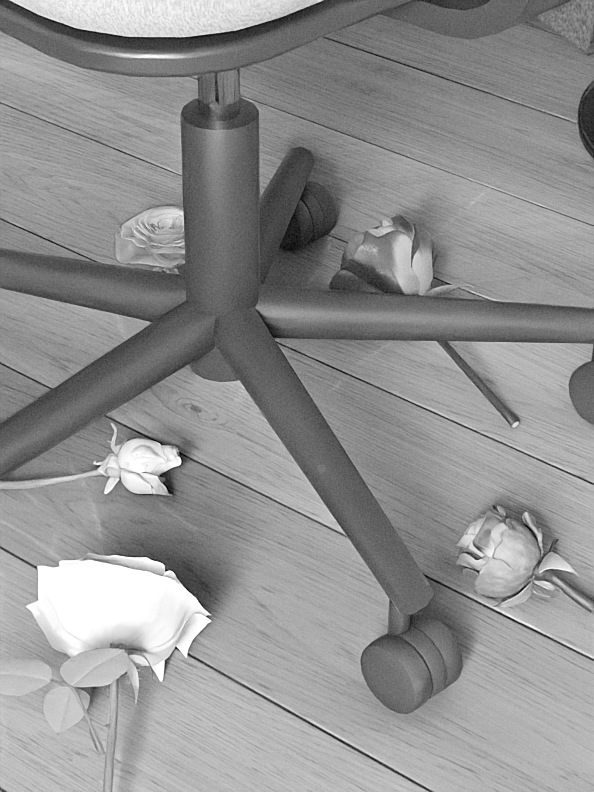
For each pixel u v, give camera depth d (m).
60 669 1.099
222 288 1.296
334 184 1.715
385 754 1.149
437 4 1.018
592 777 1.135
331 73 1.899
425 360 1.490
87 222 1.658
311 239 1.614
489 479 1.369
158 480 1.326
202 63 0.926
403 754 1.150
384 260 1.479
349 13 0.971
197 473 1.372
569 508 1.342
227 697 1.188
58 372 1.473
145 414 1.429
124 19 0.908
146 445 1.335
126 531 1.318
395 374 1.474
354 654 1.220
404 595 1.139
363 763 1.143
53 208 1.677
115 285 1.358
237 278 1.295
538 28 1.991
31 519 1.328
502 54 1.936
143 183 1.715
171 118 1.817
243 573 1.283
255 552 1.301
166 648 1.157
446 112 1.833
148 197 1.694
